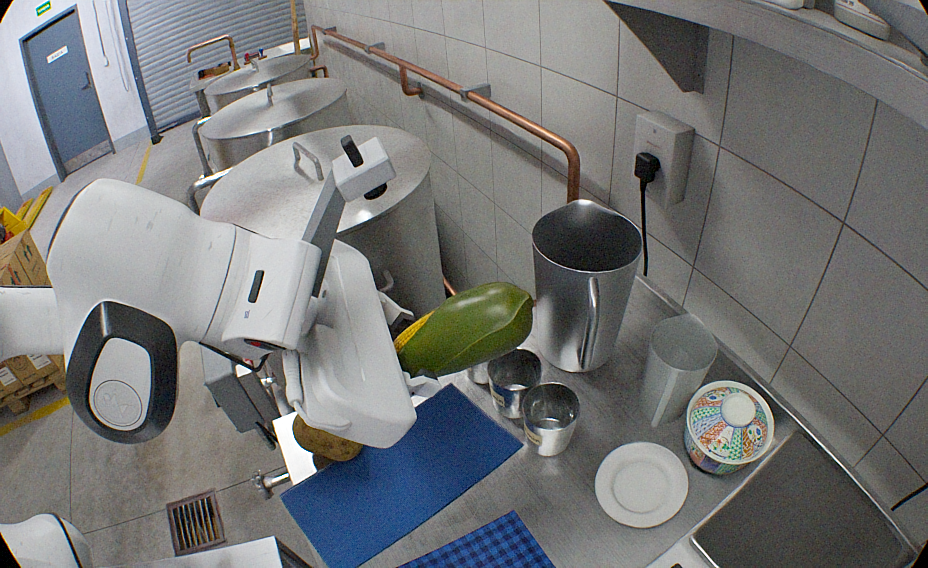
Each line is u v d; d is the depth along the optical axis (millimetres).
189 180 3472
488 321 376
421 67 1298
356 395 299
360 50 1766
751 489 408
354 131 1107
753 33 239
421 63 1288
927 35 121
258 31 4741
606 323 620
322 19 2174
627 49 614
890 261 351
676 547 393
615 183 769
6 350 252
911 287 328
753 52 429
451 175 1401
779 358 553
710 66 498
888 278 358
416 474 581
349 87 2125
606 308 597
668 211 678
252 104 1411
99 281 227
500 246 1277
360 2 1558
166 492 1407
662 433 594
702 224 622
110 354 229
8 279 1387
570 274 564
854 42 172
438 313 397
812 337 489
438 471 583
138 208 243
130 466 1479
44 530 295
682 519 492
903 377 354
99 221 222
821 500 371
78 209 214
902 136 291
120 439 249
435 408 661
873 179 345
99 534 1208
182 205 279
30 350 275
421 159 957
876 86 172
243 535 1306
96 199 224
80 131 4246
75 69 3783
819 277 457
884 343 378
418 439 623
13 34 2820
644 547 473
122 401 240
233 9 4422
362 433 307
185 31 4251
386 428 309
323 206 299
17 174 3780
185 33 4262
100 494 1352
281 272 267
